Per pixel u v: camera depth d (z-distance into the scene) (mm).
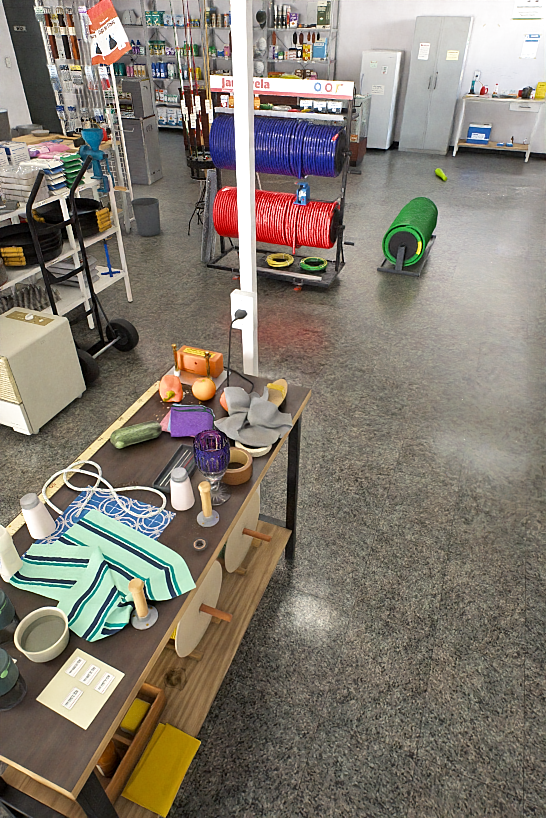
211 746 1633
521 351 3587
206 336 3715
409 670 1829
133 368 3371
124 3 9572
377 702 1742
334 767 1590
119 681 950
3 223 3816
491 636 1932
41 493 1317
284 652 1876
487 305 4157
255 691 1767
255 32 9060
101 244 5178
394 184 7135
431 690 1775
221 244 4675
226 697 1751
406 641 1913
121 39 4615
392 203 6407
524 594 2074
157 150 7042
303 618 1983
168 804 1342
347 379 3291
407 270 4716
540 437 2852
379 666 1839
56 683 946
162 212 6033
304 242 4206
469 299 4242
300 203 3854
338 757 1612
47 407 2827
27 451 2724
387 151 8881
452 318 3972
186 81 9567
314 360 3469
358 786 1552
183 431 1492
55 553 1171
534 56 7878
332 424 2927
